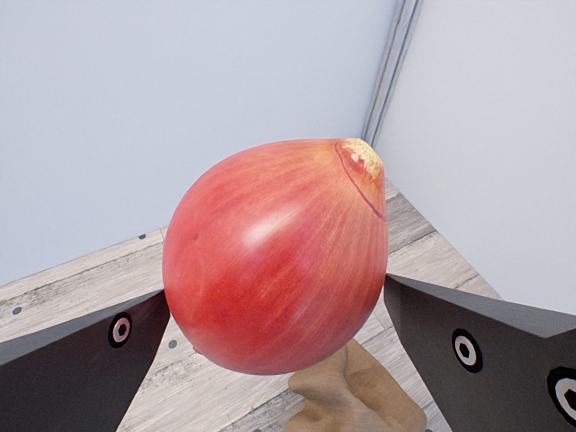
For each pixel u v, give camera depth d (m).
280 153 0.081
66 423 0.058
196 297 0.073
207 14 0.258
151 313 0.087
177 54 0.270
